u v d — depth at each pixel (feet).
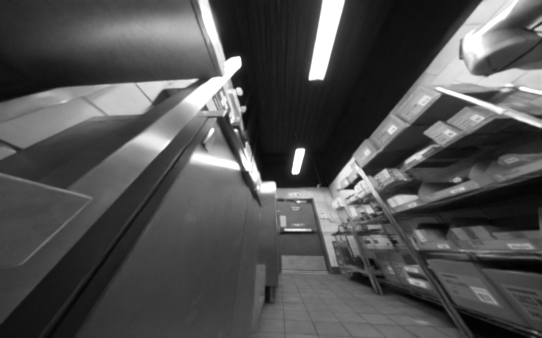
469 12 3.645
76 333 0.287
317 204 12.803
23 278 0.201
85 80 0.867
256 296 3.217
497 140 2.939
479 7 3.469
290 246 10.618
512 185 2.523
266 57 7.647
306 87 9.059
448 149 3.324
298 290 5.642
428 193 3.707
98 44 0.710
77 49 0.729
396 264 4.888
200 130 0.889
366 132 7.912
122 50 0.731
